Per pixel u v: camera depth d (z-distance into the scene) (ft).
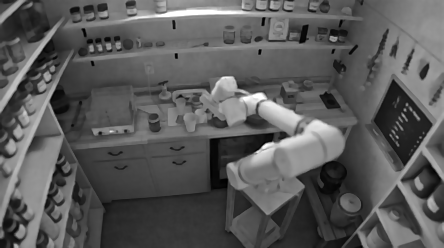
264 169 3.979
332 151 3.381
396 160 5.772
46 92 5.103
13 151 3.837
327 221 7.336
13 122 3.903
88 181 6.921
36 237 3.937
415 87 5.196
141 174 7.379
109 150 6.546
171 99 7.581
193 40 6.835
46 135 5.533
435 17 4.385
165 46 6.561
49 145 5.353
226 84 4.855
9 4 4.073
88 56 6.151
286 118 4.151
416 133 5.230
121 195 7.907
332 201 7.855
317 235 7.898
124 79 7.356
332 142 3.373
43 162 5.017
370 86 6.760
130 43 6.300
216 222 8.094
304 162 3.210
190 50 6.477
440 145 4.221
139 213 8.110
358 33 6.973
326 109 7.637
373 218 6.068
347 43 7.312
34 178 4.718
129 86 7.543
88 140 6.315
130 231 7.649
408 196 4.655
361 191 7.490
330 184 7.494
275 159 3.482
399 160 5.777
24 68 4.095
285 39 7.004
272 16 6.222
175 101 7.507
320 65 8.212
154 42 6.700
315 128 3.607
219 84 4.830
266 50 7.552
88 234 7.100
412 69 5.219
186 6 6.306
